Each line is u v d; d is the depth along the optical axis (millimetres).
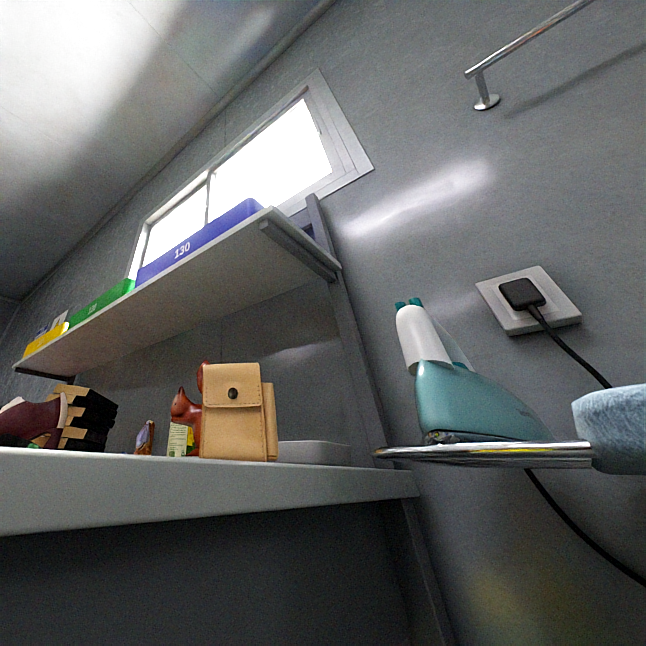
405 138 763
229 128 1711
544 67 597
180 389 488
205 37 1680
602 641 291
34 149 2302
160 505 164
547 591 324
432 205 626
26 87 1925
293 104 1321
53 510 132
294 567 255
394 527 383
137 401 1057
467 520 388
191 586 191
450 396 224
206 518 219
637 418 123
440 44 833
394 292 596
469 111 669
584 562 317
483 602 350
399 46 960
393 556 371
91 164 2406
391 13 1084
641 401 124
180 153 2193
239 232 554
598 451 147
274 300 818
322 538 294
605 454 138
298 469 258
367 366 531
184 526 205
